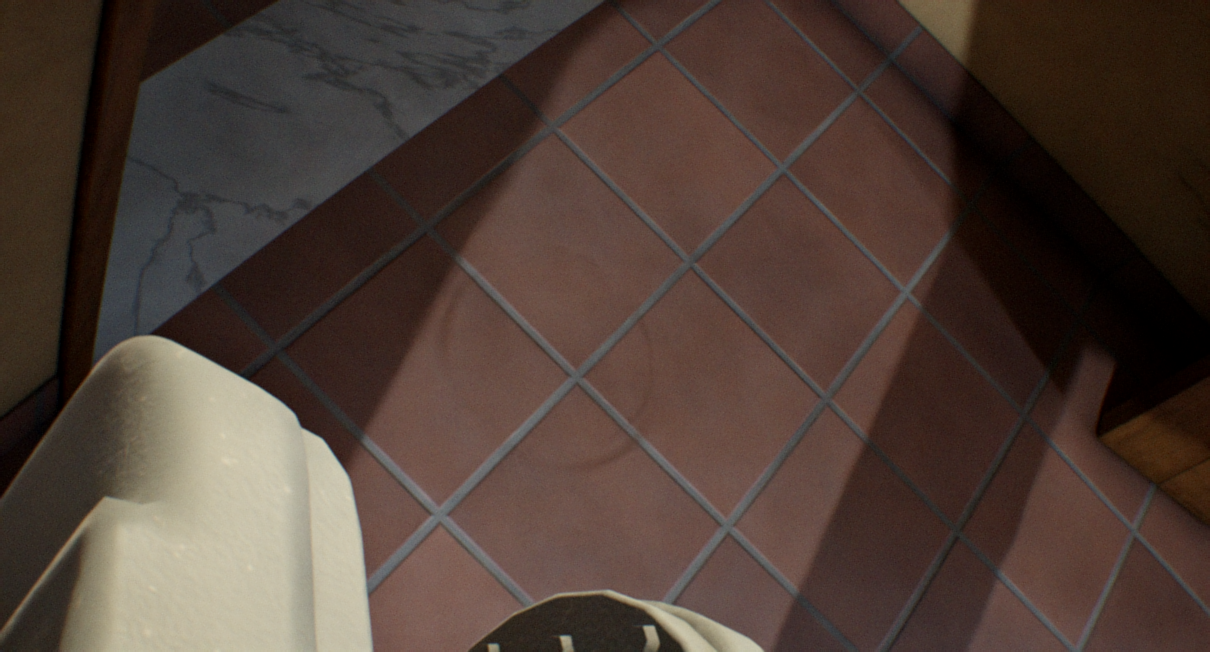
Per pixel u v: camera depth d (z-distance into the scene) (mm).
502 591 1057
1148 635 1365
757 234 1367
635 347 1230
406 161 1209
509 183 1251
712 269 1317
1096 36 1423
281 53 1200
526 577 1073
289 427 56
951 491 1327
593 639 77
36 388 885
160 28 1152
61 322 829
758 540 1193
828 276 1386
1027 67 1503
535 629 81
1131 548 1413
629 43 1413
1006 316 1489
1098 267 1603
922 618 1236
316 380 1068
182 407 52
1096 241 1582
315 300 1101
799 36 1549
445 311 1155
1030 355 1478
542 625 81
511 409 1140
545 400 1160
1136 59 1409
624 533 1134
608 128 1341
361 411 1074
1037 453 1411
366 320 1115
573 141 1312
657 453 1187
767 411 1266
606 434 1172
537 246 1232
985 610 1276
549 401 1161
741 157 1409
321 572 51
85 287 795
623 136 1345
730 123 1425
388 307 1131
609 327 1227
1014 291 1516
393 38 1269
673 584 1132
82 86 602
